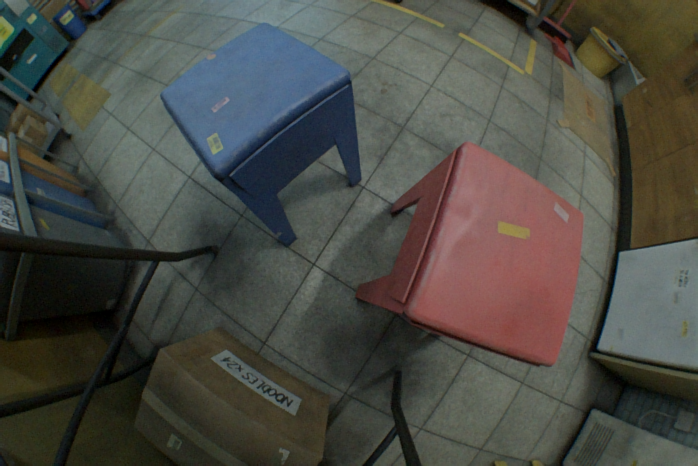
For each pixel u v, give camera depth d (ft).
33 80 2.564
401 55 2.829
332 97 1.040
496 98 2.746
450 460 1.780
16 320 0.673
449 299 0.793
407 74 2.742
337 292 2.150
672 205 1.425
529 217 0.872
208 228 2.230
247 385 1.434
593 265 2.285
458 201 0.871
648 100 1.982
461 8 3.315
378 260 2.223
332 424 1.873
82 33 3.423
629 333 1.541
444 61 2.850
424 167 2.443
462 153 0.934
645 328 1.350
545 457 1.718
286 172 1.294
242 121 0.919
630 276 1.859
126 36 3.108
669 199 1.489
